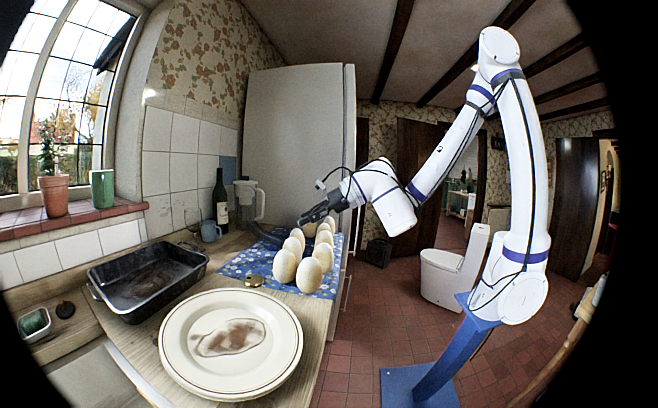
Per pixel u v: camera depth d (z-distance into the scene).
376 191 0.509
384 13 0.805
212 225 0.680
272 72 0.950
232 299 0.332
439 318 1.021
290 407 0.123
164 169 0.548
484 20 0.456
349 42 1.221
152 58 0.404
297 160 0.950
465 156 4.053
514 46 0.141
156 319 0.234
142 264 0.396
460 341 0.366
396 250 2.293
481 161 2.089
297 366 0.204
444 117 2.193
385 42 1.128
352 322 1.202
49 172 0.148
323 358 0.856
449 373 0.331
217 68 0.752
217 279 0.441
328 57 1.498
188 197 0.675
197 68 0.628
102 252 0.293
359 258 2.376
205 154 0.766
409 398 0.406
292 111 0.938
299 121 0.933
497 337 0.500
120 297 0.239
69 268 0.169
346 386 0.611
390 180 0.503
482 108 0.350
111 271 0.283
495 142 1.921
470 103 0.378
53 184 0.149
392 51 1.145
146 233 0.467
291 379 0.176
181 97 0.584
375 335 1.022
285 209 0.985
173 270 0.428
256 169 1.012
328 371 0.743
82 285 0.190
